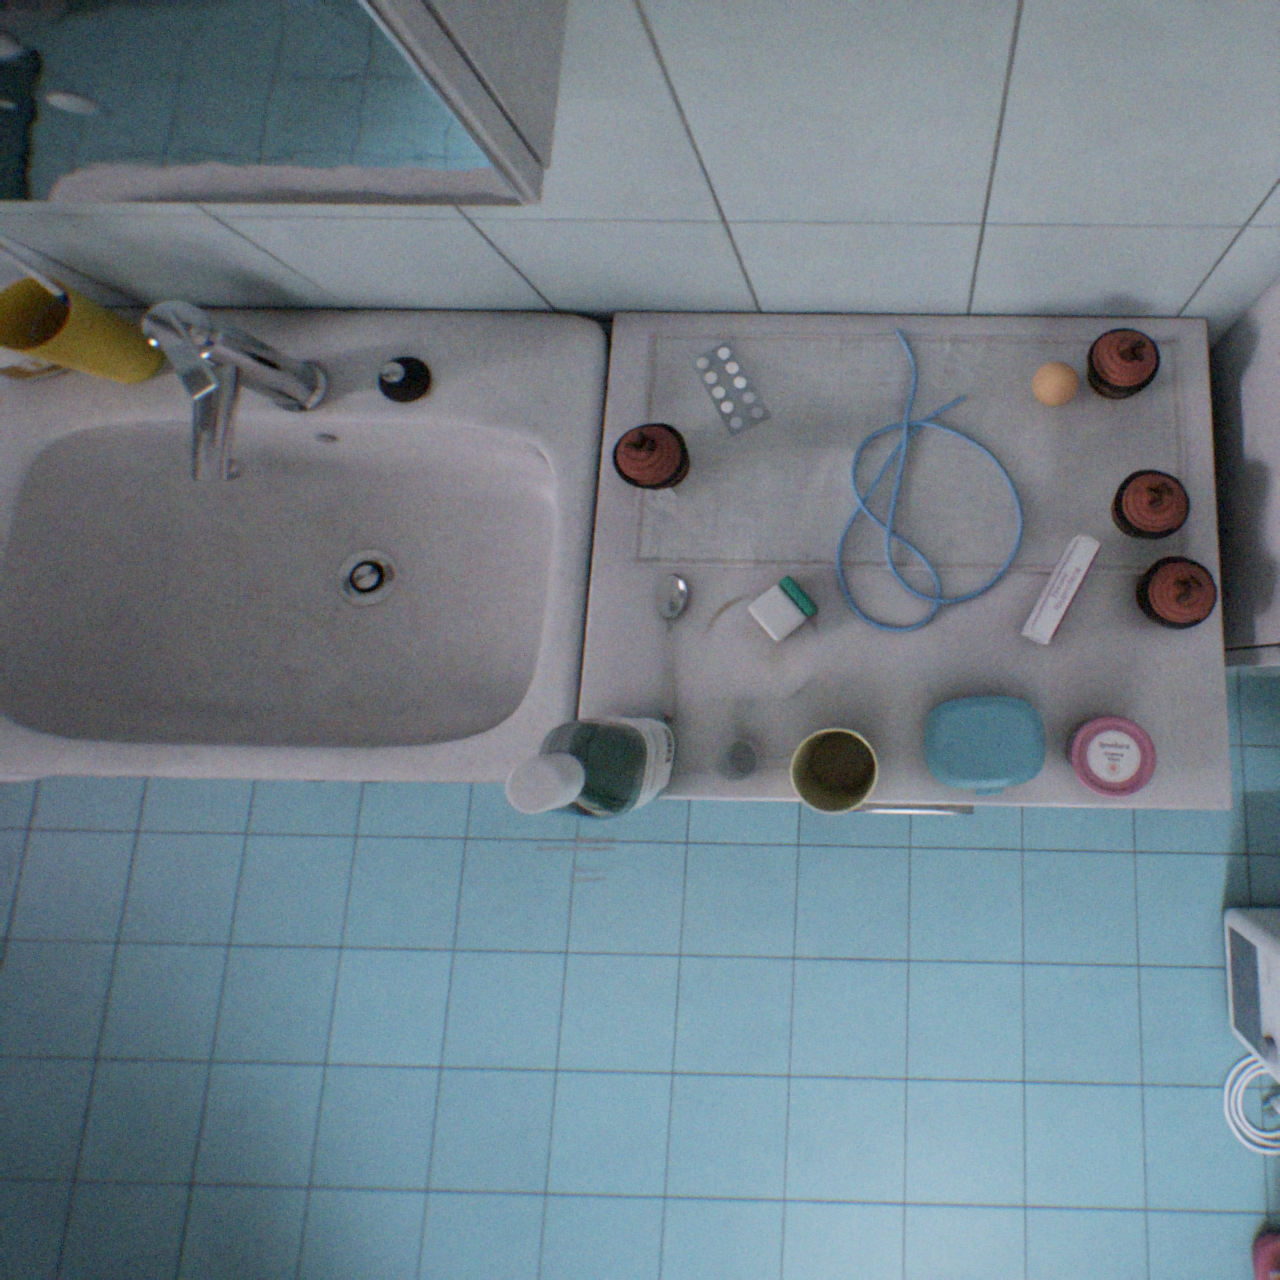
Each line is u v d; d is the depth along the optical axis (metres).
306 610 0.913
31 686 0.799
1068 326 0.816
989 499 0.784
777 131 0.552
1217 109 0.524
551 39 0.385
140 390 0.815
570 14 0.458
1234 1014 1.432
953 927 1.507
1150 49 0.475
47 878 1.542
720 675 0.757
